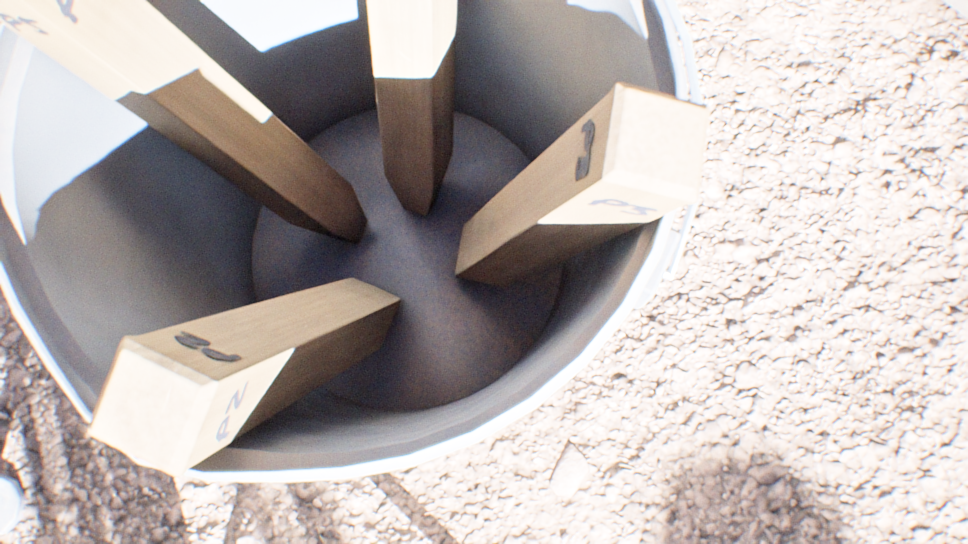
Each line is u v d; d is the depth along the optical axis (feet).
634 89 0.939
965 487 1.776
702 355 1.849
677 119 0.945
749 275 1.882
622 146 0.924
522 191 1.289
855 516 1.771
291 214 1.687
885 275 1.873
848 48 1.985
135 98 1.258
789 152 1.934
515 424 1.831
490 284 1.882
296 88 1.780
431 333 1.864
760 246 1.895
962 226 1.890
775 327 1.857
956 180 1.913
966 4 1.934
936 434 1.800
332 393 1.836
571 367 1.020
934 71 1.967
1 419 1.866
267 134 1.485
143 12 1.187
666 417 1.824
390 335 1.865
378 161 1.949
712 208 1.916
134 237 1.421
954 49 1.977
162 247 1.511
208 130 1.352
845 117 1.951
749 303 1.869
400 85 1.504
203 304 1.596
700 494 1.789
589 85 1.432
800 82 1.972
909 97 1.948
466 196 1.926
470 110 1.938
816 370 1.835
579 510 1.790
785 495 1.784
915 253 1.881
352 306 1.480
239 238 1.849
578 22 1.353
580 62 1.422
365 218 1.884
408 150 1.661
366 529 1.795
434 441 1.052
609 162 0.926
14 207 1.134
